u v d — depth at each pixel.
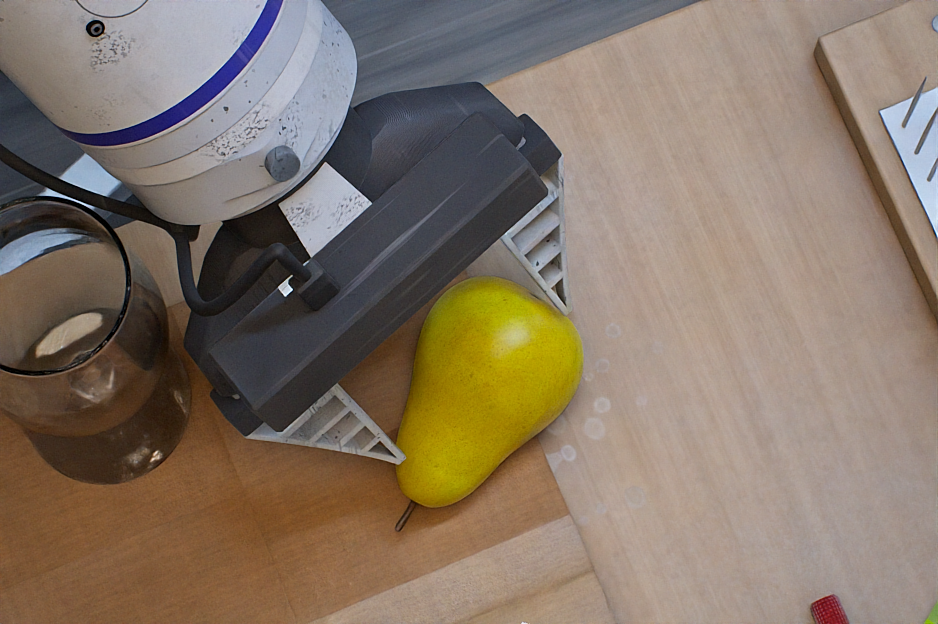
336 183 0.951
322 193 0.952
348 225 0.928
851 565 1.114
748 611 1.109
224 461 1.122
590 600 1.107
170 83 0.893
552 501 1.117
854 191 1.153
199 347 1.009
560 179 1.042
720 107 1.163
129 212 0.979
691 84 1.166
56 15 0.866
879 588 1.111
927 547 1.116
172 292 1.144
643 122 1.161
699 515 1.119
